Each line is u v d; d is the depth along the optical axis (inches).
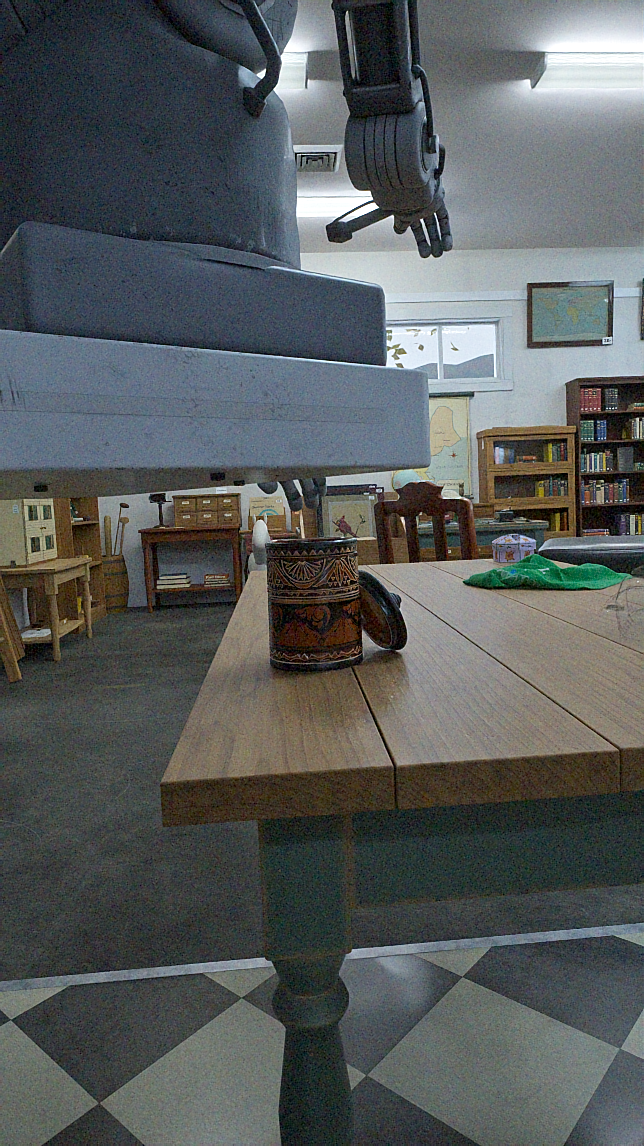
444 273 273.93
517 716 23.15
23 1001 54.99
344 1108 23.71
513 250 275.20
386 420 12.60
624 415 283.51
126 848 79.08
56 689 151.74
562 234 261.92
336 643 30.43
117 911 66.75
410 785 19.43
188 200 11.09
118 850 78.70
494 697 25.42
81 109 10.75
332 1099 23.42
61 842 81.22
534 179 214.67
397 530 169.93
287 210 12.72
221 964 58.31
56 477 10.92
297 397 11.49
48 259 9.54
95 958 59.88
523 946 58.92
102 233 10.89
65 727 124.62
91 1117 44.19
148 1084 46.52
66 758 108.89
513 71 159.10
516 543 73.59
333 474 14.91
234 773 19.34
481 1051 48.02
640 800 23.45
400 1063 47.32
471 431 279.95
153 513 273.22
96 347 9.58
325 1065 23.39
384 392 12.55
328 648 30.31
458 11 138.54
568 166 207.06
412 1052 48.21
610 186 222.10
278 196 12.41
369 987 54.81
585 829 23.38
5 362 8.93
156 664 171.67
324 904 22.42
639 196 230.76
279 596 30.61
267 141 12.11
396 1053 48.18
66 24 11.40
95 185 10.82
